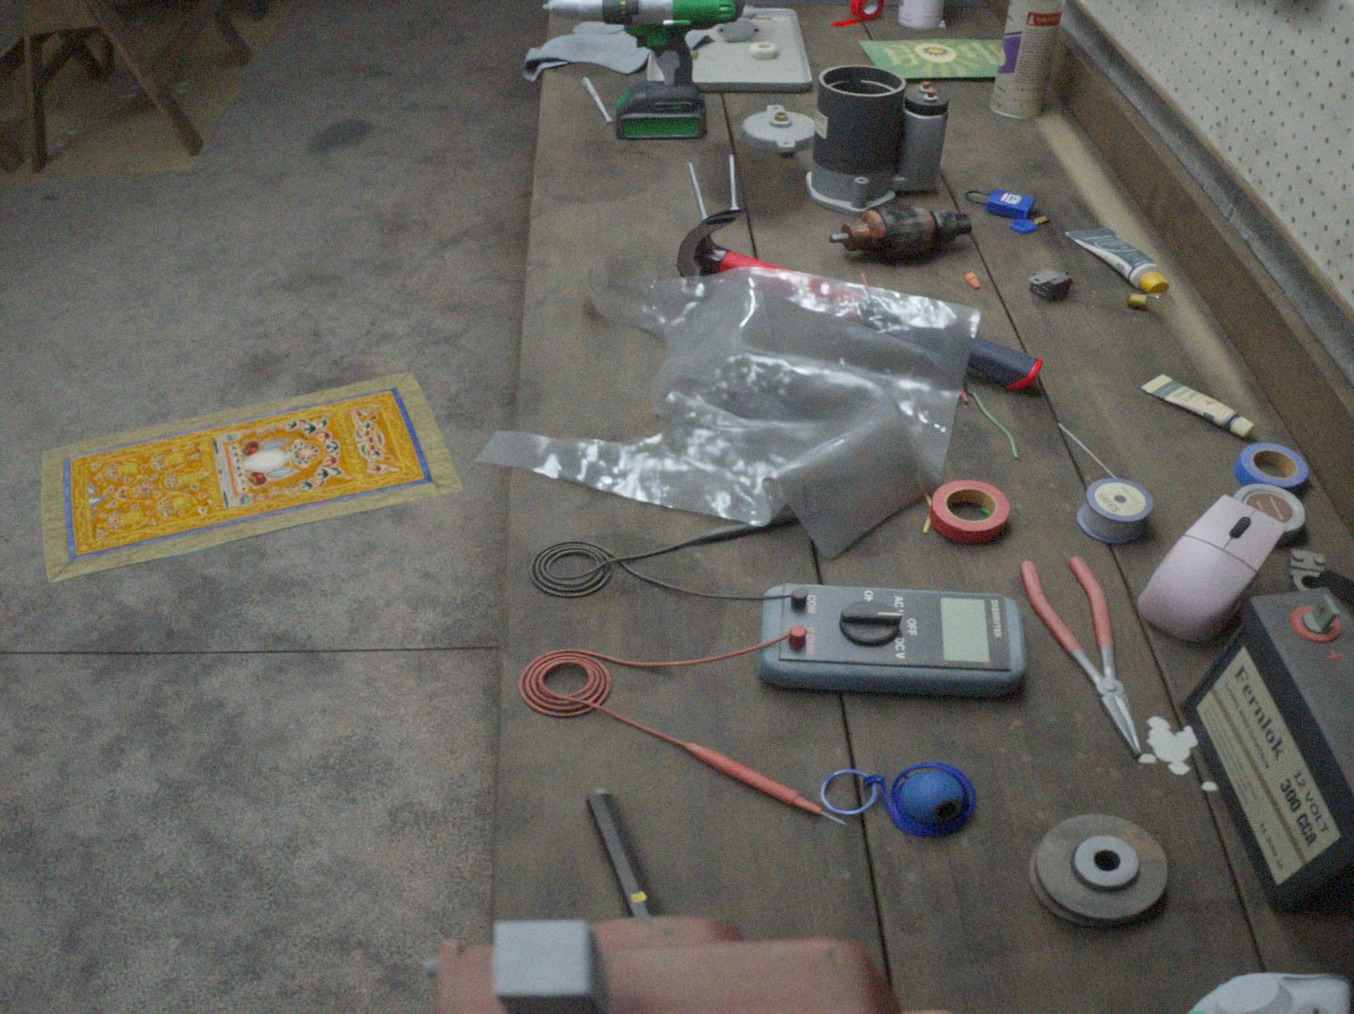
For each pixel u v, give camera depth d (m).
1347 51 0.887
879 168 1.266
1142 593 0.877
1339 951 0.660
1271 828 0.685
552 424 1.040
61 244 2.860
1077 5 1.459
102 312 2.625
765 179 1.354
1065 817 0.746
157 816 1.663
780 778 0.775
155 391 2.404
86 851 1.612
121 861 1.603
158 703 1.819
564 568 0.916
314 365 2.459
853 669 0.802
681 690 0.830
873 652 0.806
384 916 1.554
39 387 2.423
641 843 0.740
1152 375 1.087
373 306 2.614
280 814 1.673
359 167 3.100
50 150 3.270
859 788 0.770
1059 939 0.681
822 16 1.744
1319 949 0.662
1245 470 0.966
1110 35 1.369
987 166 1.384
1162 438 1.021
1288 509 0.925
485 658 1.894
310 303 2.628
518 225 2.857
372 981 1.479
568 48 1.611
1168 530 0.938
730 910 0.703
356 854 1.626
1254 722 0.705
